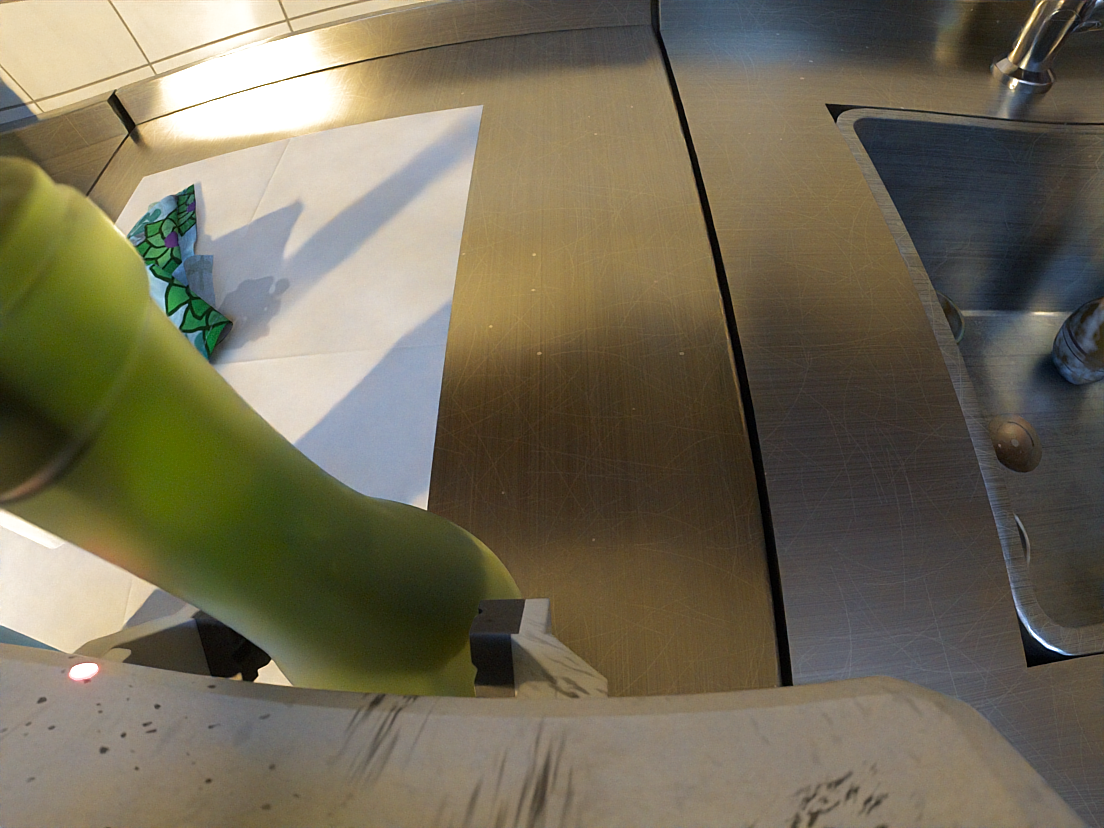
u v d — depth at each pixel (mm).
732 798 57
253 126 428
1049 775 169
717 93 374
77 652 94
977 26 388
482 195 342
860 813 52
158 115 474
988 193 398
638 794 59
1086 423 454
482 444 263
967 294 505
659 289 294
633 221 319
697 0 403
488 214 334
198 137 437
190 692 75
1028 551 337
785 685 212
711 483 243
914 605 208
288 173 383
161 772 59
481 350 287
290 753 65
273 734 68
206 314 299
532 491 250
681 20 420
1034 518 422
